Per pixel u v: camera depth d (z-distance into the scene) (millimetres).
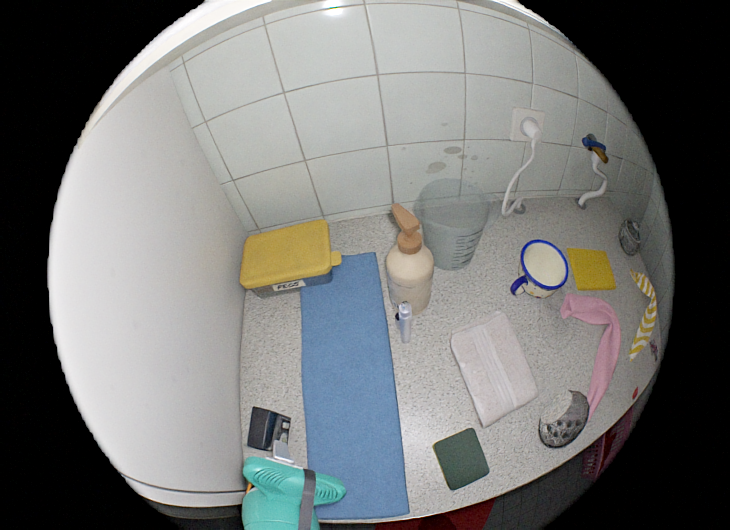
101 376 163
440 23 289
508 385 391
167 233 346
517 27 251
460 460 336
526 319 471
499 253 557
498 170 567
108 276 212
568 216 585
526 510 738
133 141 241
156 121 288
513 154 527
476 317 492
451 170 568
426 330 495
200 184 448
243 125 433
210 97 365
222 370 442
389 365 464
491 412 374
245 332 539
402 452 382
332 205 625
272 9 173
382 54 352
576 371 391
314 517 180
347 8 266
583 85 316
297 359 497
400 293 452
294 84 385
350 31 309
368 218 653
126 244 251
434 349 474
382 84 402
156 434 222
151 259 304
